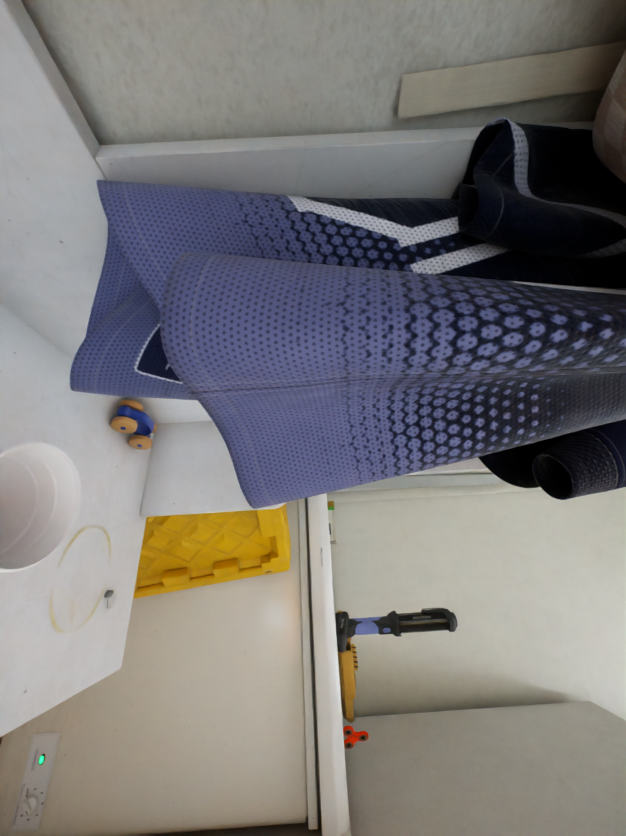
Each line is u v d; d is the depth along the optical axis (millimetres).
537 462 320
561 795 718
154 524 716
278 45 175
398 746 934
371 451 196
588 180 214
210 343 124
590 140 200
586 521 1421
